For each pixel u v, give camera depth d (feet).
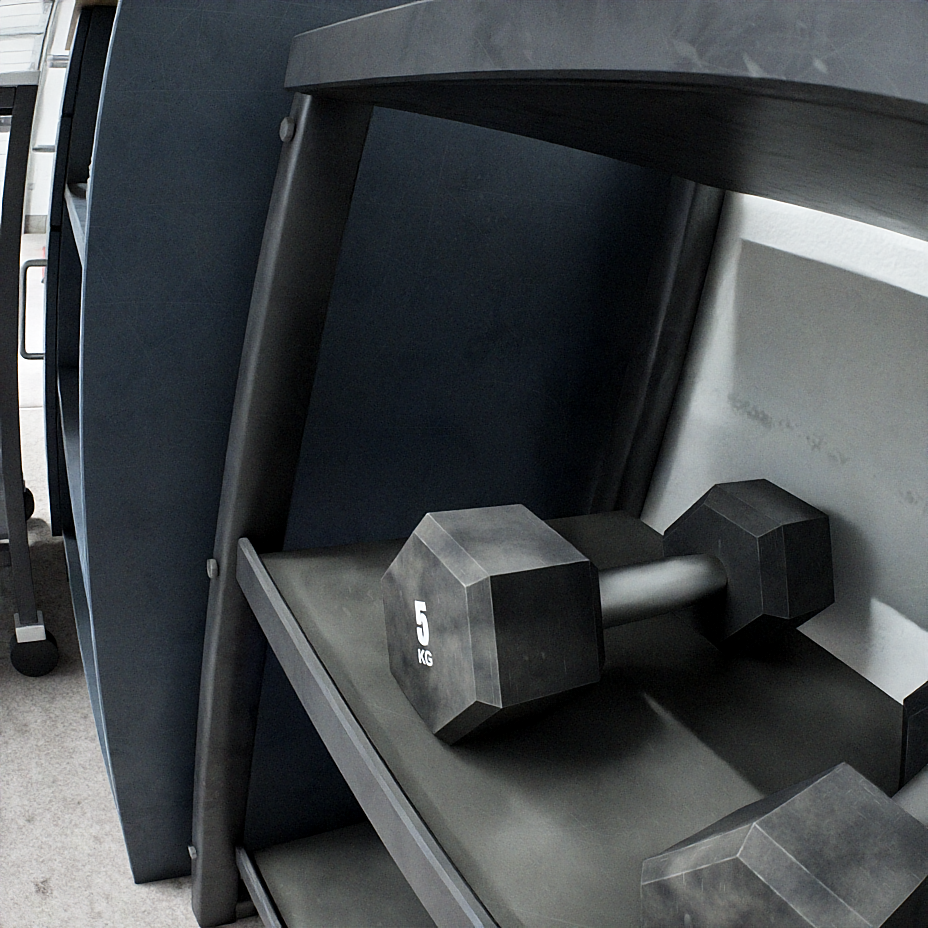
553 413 2.132
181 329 1.494
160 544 1.667
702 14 0.442
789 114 0.477
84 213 1.817
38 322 7.813
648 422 2.012
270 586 1.358
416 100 1.044
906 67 0.321
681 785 1.090
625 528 1.969
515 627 1.003
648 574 1.303
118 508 1.576
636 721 1.230
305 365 1.429
